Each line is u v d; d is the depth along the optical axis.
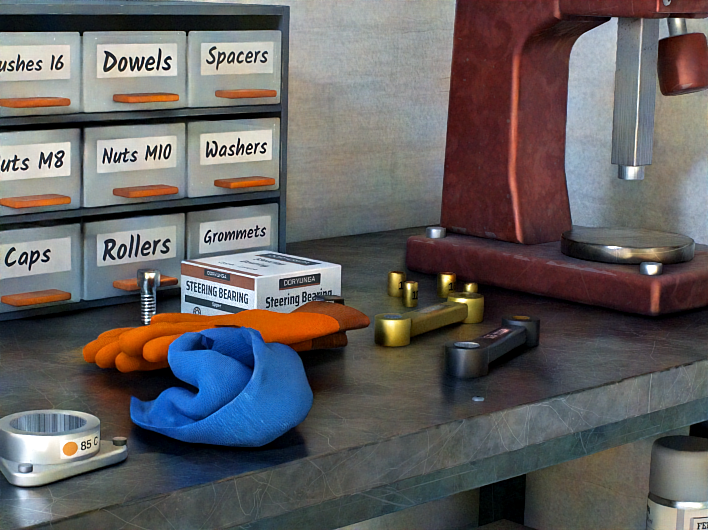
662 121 1.846
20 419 0.935
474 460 1.059
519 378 1.156
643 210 1.876
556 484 2.006
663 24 1.832
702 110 1.808
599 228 1.521
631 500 1.929
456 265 1.516
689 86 1.486
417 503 1.096
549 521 2.019
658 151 1.853
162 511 0.883
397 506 1.083
